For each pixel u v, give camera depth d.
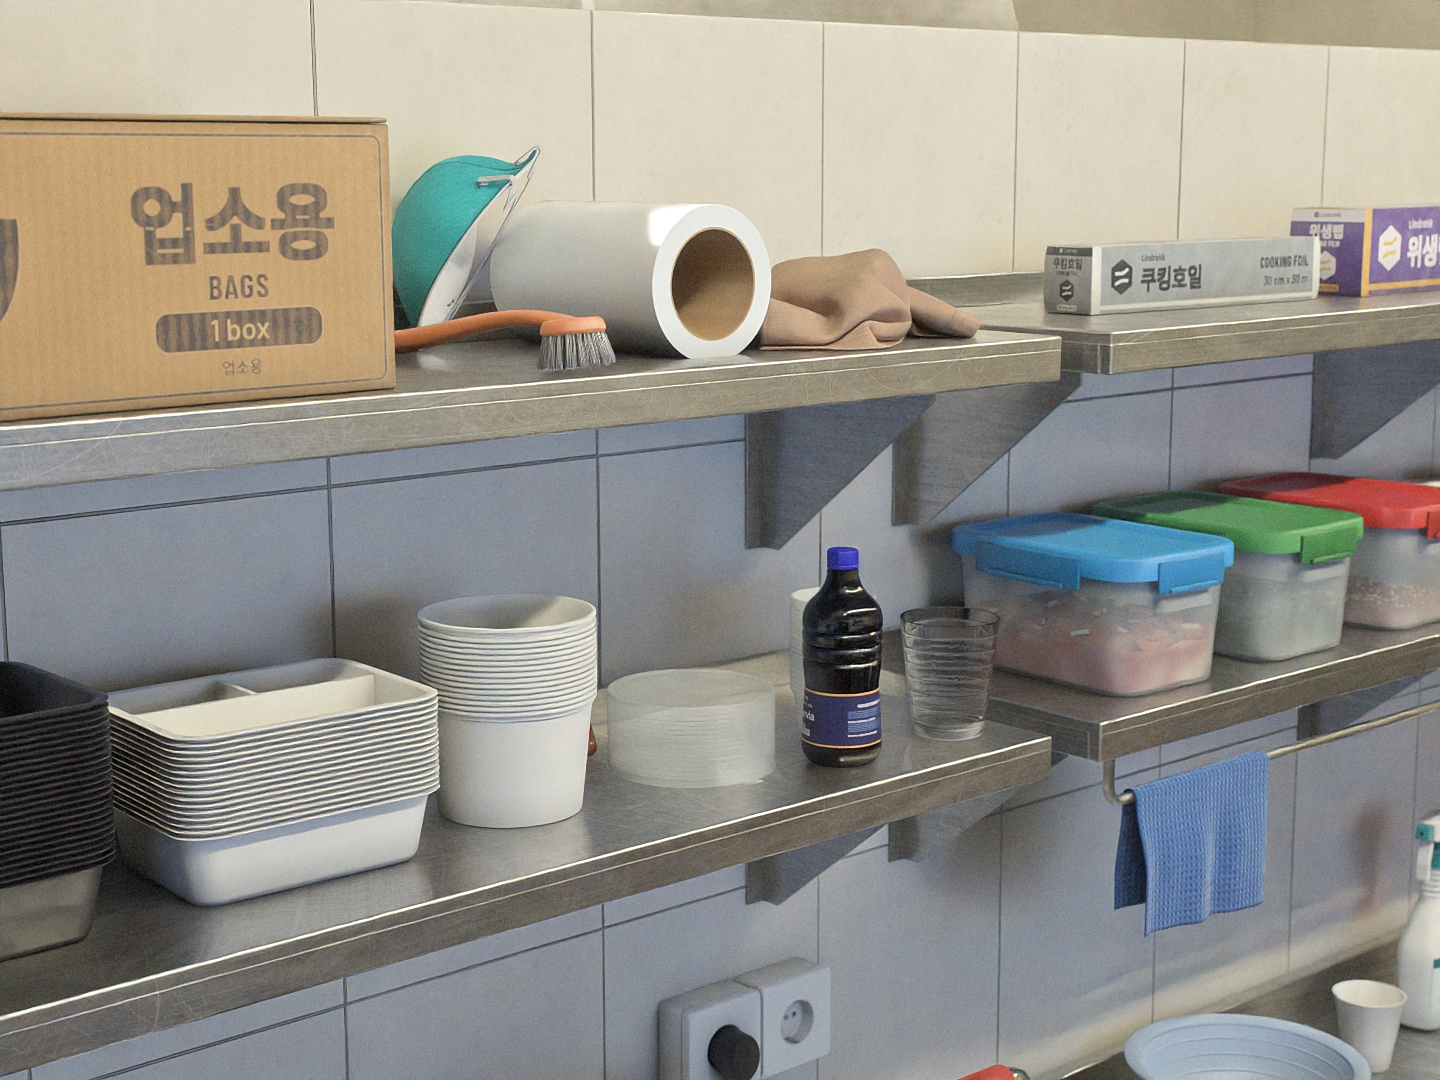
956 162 2.014
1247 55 2.279
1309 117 2.364
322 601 1.629
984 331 1.758
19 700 1.374
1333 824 2.576
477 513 1.711
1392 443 2.554
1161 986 2.391
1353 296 2.150
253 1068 1.642
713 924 1.936
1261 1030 2.333
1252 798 2.001
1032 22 5.720
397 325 1.627
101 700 1.290
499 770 1.517
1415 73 2.485
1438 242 2.226
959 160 2.017
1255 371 2.360
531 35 1.687
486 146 1.673
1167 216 2.227
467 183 1.529
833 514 1.968
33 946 1.289
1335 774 2.565
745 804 1.584
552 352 1.415
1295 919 2.548
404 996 1.725
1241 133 2.290
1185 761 2.368
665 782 1.640
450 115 1.648
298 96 1.562
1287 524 2.045
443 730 1.528
